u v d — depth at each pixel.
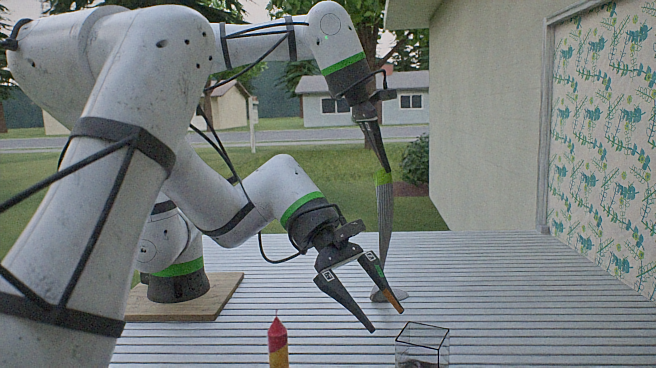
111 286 0.413
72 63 0.515
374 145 1.044
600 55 1.272
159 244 0.931
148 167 0.454
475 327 0.978
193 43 0.499
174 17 0.491
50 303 0.367
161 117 0.464
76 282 0.377
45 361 0.363
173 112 0.476
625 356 0.847
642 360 0.833
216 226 0.859
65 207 0.411
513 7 2.549
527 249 1.489
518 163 2.514
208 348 0.931
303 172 0.926
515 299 1.109
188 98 0.495
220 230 0.868
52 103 0.580
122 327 0.429
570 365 0.834
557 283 1.197
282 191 0.886
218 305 1.095
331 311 1.080
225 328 1.017
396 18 5.995
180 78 0.484
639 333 0.928
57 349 0.369
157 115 0.461
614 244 1.224
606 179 1.256
